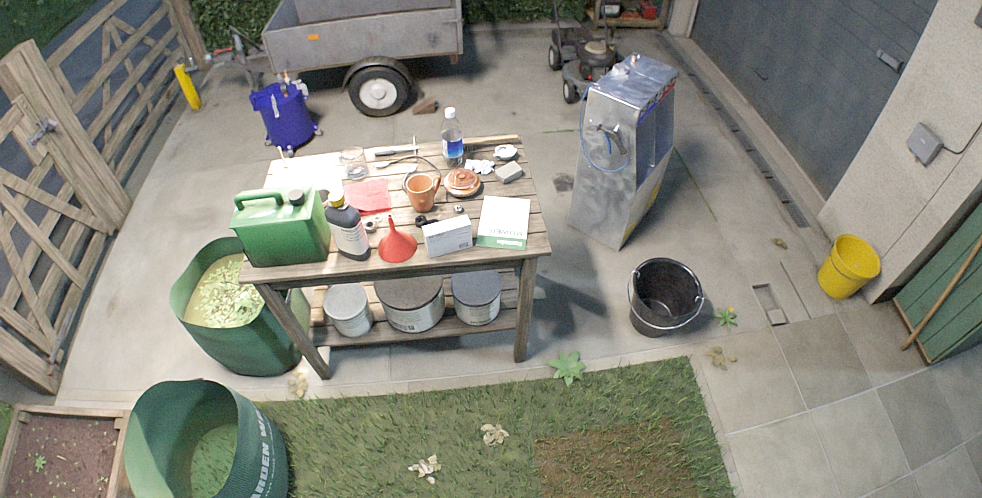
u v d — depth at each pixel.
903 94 1.691
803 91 2.619
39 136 1.700
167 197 2.642
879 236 1.976
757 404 1.775
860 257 2.081
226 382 1.860
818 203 2.564
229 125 3.125
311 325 1.806
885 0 1.785
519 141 1.696
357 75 2.821
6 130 1.508
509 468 1.654
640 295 2.097
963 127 1.382
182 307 1.691
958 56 1.331
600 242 2.369
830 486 1.506
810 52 2.475
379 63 2.761
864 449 1.586
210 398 1.558
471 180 1.482
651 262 1.961
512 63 3.564
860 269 2.086
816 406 1.742
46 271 2.246
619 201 2.105
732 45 3.328
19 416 1.374
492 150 1.666
